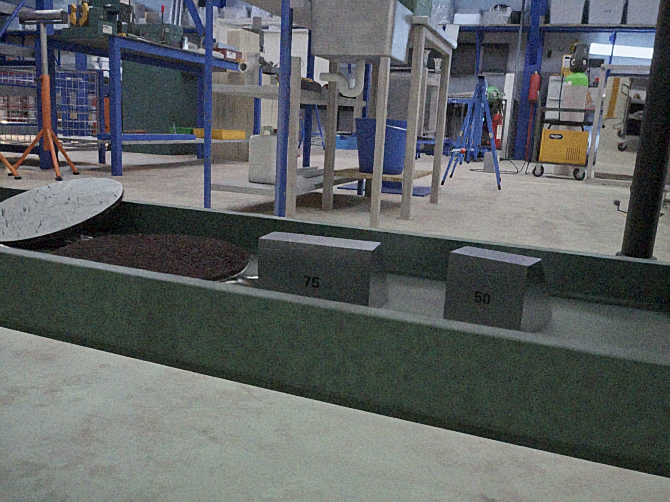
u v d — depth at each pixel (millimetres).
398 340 278
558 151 5743
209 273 414
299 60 2281
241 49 5559
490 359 264
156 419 783
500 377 264
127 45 3722
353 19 2176
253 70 2444
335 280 369
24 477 641
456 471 701
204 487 644
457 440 772
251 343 309
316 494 643
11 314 370
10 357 950
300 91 2485
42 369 913
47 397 825
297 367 301
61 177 3558
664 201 3656
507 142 9075
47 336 516
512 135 10011
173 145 6054
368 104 3621
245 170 4717
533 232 2467
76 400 821
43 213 563
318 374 297
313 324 293
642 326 401
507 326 352
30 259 355
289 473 679
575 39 9390
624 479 699
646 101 484
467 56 9970
